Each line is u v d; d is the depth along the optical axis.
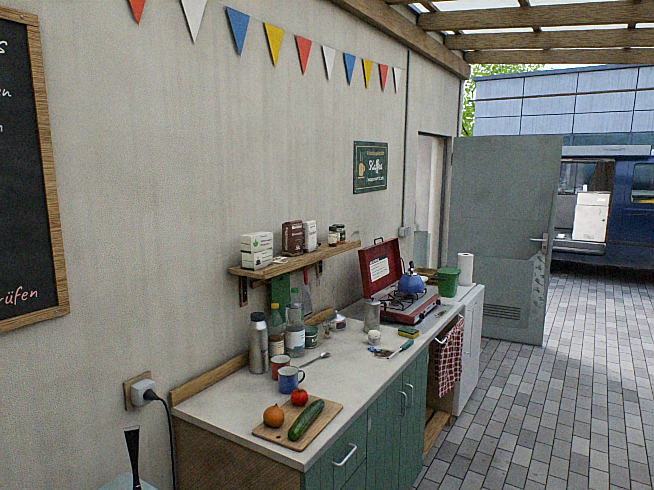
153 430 1.596
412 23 3.075
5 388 1.168
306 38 2.120
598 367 3.849
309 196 2.304
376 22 2.634
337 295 2.672
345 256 2.709
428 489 2.408
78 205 1.283
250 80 1.841
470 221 4.356
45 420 1.265
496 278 4.337
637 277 6.873
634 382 3.589
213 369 1.799
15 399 1.191
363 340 2.248
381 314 2.522
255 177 1.929
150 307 1.531
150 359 1.553
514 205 4.156
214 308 1.796
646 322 4.940
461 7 3.189
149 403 1.569
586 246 6.736
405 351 2.120
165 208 1.543
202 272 1.721
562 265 7.650
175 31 1.504
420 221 4.779
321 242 2.410
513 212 4.170
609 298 5.805
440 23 3.195
